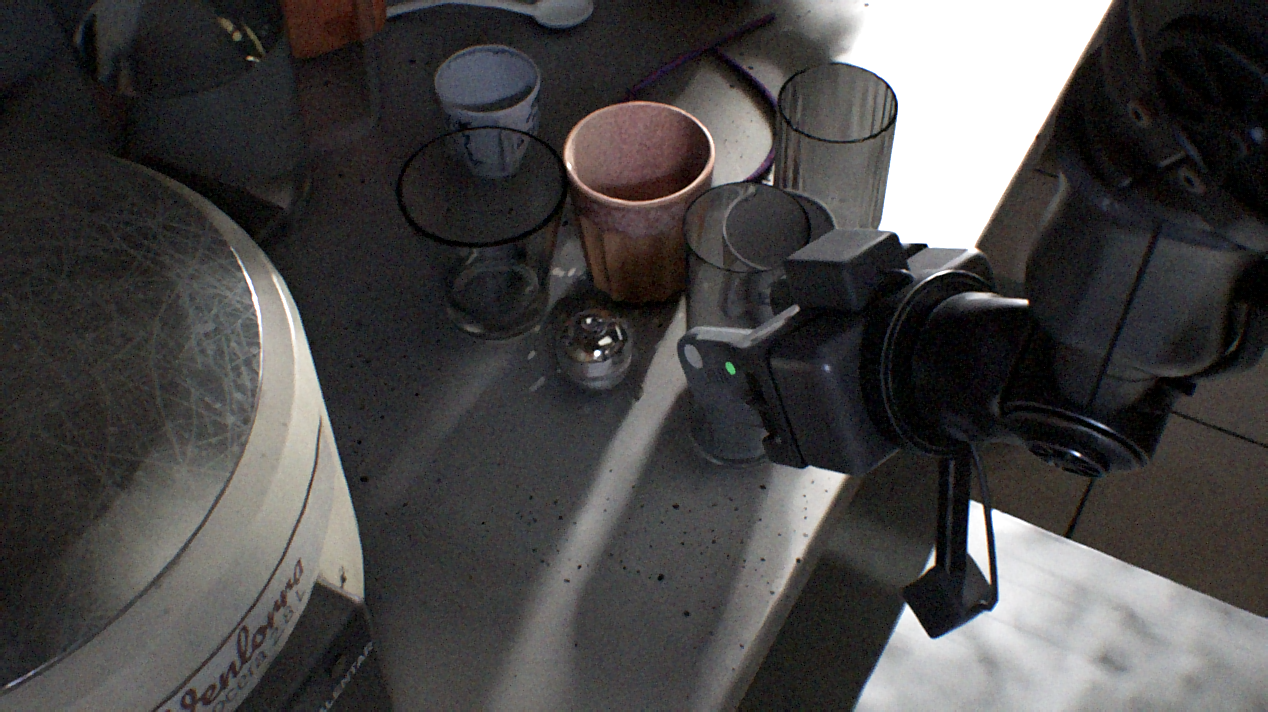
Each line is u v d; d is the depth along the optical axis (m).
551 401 0.874
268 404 0.622
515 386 0.881
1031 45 1.055
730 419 0.665
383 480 0.843
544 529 0.821
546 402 0.874
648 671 0.768
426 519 0.826
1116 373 0.473
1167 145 0.295
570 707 0.756
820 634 1.519
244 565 0.587
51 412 0.588
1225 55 0.231
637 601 0.792
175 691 0.578
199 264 0.651
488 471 0.845
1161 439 1.949
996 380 0.546
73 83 1.053
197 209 0.678
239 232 0.686
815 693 1.480
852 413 0.583
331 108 1.031
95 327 0.616
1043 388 0.520
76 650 0.551
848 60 1.050
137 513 0.572
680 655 0.773
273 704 0.621
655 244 0.868
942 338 0.562
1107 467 0.524
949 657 0.801
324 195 0.980
